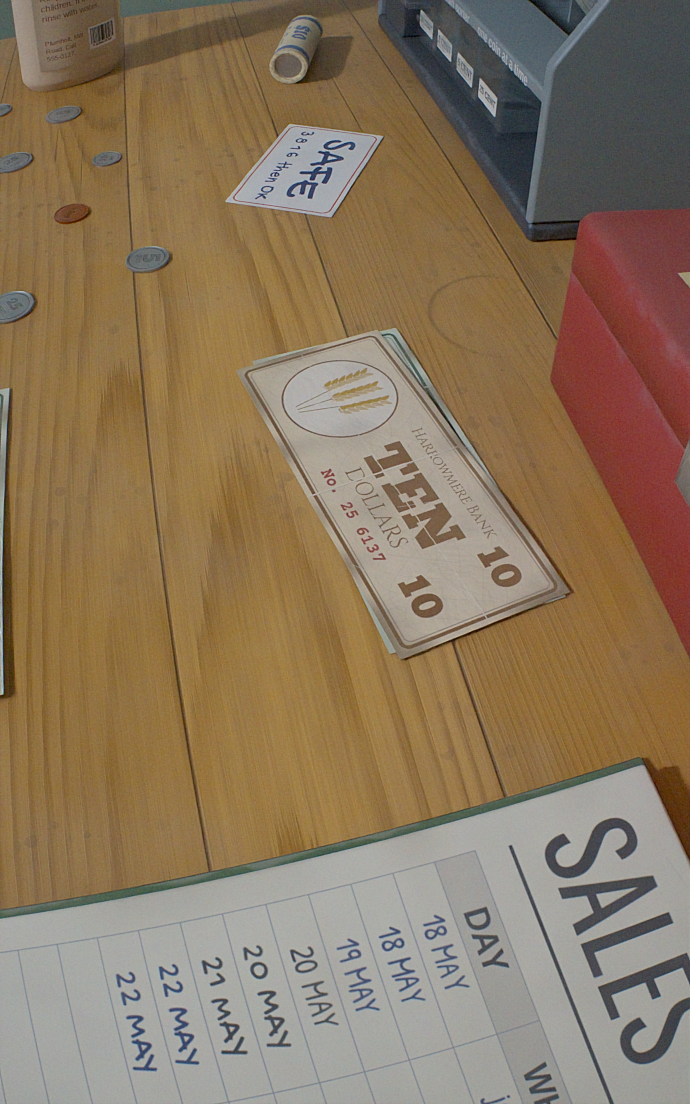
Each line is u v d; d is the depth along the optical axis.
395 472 0.371
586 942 0.248
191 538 0.350
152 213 0.490
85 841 0.274
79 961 0.237
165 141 0.545
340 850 0.274
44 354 0.414
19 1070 0.215
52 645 0.318
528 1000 0.237
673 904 0.255
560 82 0.409
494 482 0.371
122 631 0.323
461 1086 0.221
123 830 0.277
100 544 0.346
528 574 0.343
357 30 0.673
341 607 0.333
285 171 0.518
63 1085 0.214
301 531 0.354
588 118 0.427
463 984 0.240
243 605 0.332
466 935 0.249
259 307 0.437
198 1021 0.230
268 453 0.378
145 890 0.262
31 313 0.433
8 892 0.260
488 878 0.260
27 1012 0.226
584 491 0.372
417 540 0.350
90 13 0.570
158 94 0.591
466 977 0.241
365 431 0.384
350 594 0.337
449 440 0.383
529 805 0.275
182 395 0.398
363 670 0.318
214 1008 0.232
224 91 0.593
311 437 0.381
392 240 0.476
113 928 0.245
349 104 0.581
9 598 0.329
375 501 0.361
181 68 0.621
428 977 0.241
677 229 0.344
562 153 0.441
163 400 0.396
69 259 0.462
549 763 0.298
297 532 0.353
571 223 0.476
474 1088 0.221
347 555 0.344
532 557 0.347
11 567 0.338
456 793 0.291
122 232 0.478
